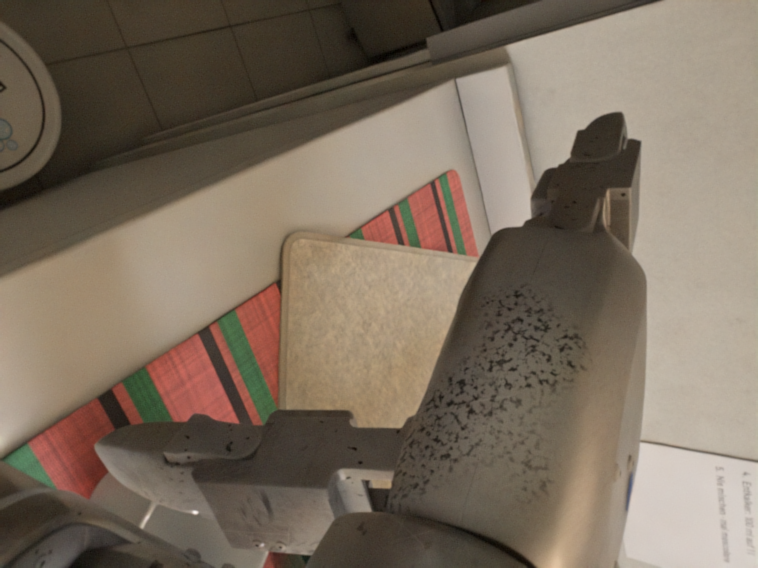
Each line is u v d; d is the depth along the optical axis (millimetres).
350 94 709
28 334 302
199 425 151
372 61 1864
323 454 134
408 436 116
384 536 93
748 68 463
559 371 106
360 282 491
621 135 180
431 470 106
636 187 167
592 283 118
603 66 526
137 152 1057
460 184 611
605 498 105
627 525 770
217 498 137
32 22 1114
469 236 627
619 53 513
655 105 516
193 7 1374
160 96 1316
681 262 567
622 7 525
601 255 124
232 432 146
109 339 335
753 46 455
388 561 88
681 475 682
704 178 520
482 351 114
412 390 533
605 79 530
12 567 113
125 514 274
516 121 582
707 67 479
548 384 105
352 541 95
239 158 486
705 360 600
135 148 1275
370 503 135
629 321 121
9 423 297
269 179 420
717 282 556
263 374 418
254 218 411
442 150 587
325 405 460
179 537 346
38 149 893
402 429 135
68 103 1167
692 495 686
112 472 168
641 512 745
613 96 533
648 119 524
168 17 1326
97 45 1207
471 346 116
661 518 730
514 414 105
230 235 396
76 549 134
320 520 132
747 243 524
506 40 600
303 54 1640
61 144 1159
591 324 111
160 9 1311
